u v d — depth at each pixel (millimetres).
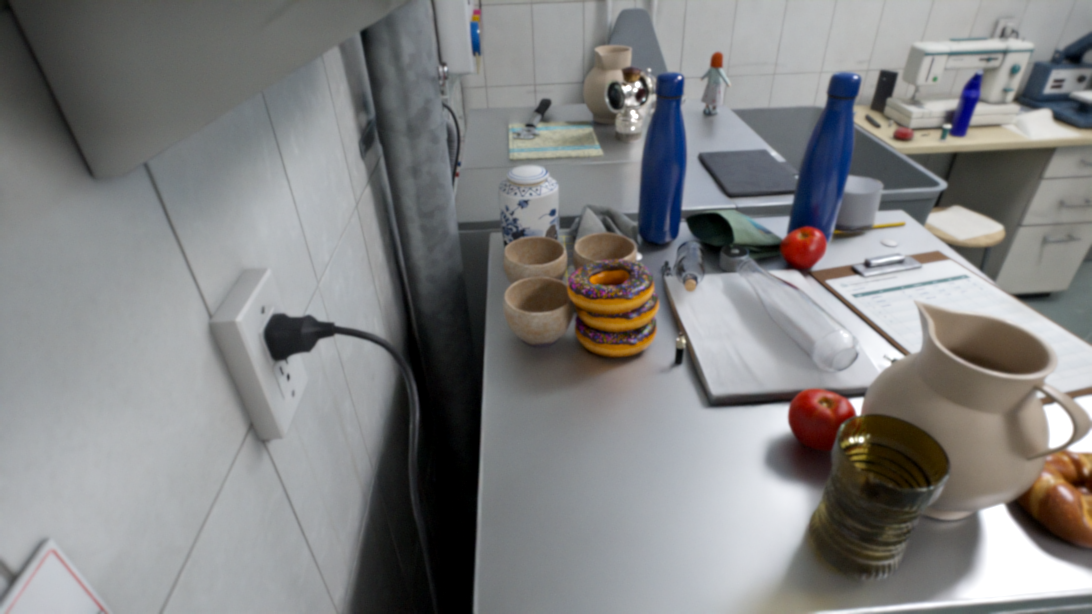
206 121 297
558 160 1311
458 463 1245
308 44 281
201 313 406
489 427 654
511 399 690
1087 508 516
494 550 531
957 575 501
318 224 649
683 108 1604
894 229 1009
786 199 1117
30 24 268
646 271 726
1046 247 2486
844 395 682
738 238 910
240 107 482
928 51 2190
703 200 1122
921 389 505
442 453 1256
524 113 1602
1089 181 2326
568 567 515
